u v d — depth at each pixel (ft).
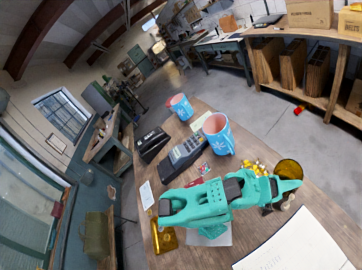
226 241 0.852
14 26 1.835
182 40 11.123
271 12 3.752
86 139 7.155
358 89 1.280
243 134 1.474
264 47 3.852
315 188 0.650
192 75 11.710
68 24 5.277
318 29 1.628
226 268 0.727
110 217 4.099
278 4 3.179
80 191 4.561
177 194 0.701
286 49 3.237
